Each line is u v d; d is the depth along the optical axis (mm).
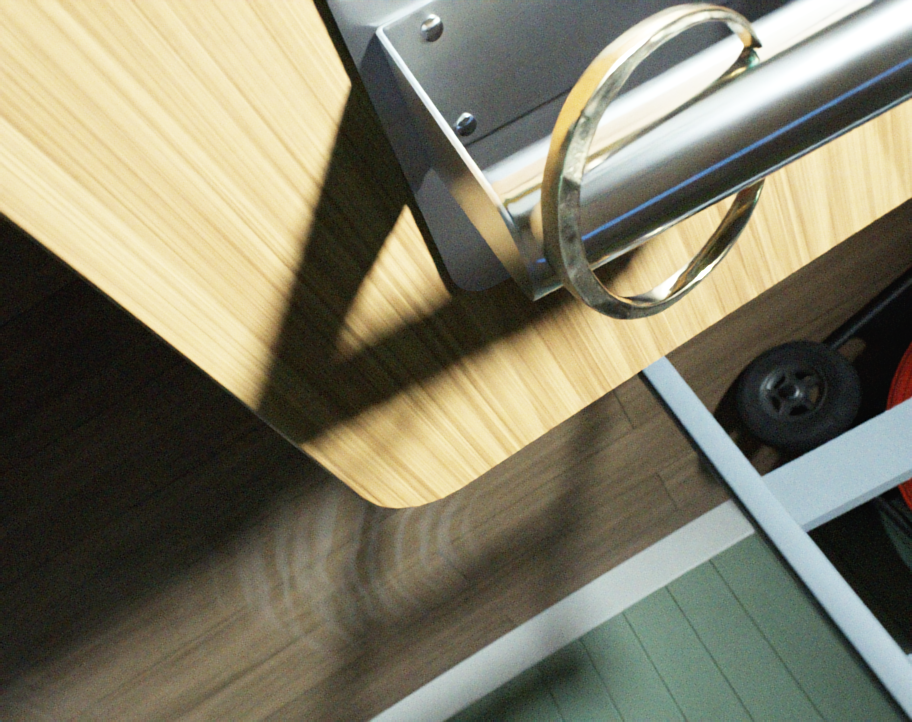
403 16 222
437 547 1733
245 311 267
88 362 1161
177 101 219
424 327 298
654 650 1915
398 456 337
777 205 322
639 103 182
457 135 249
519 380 334
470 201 209
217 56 216
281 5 214
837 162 319
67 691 1598
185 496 1386
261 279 261
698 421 748
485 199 186
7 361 1120
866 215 344
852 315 1718
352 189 252
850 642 635
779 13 186
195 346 269
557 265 176
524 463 1655
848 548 1872
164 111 220
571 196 165
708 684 1837
